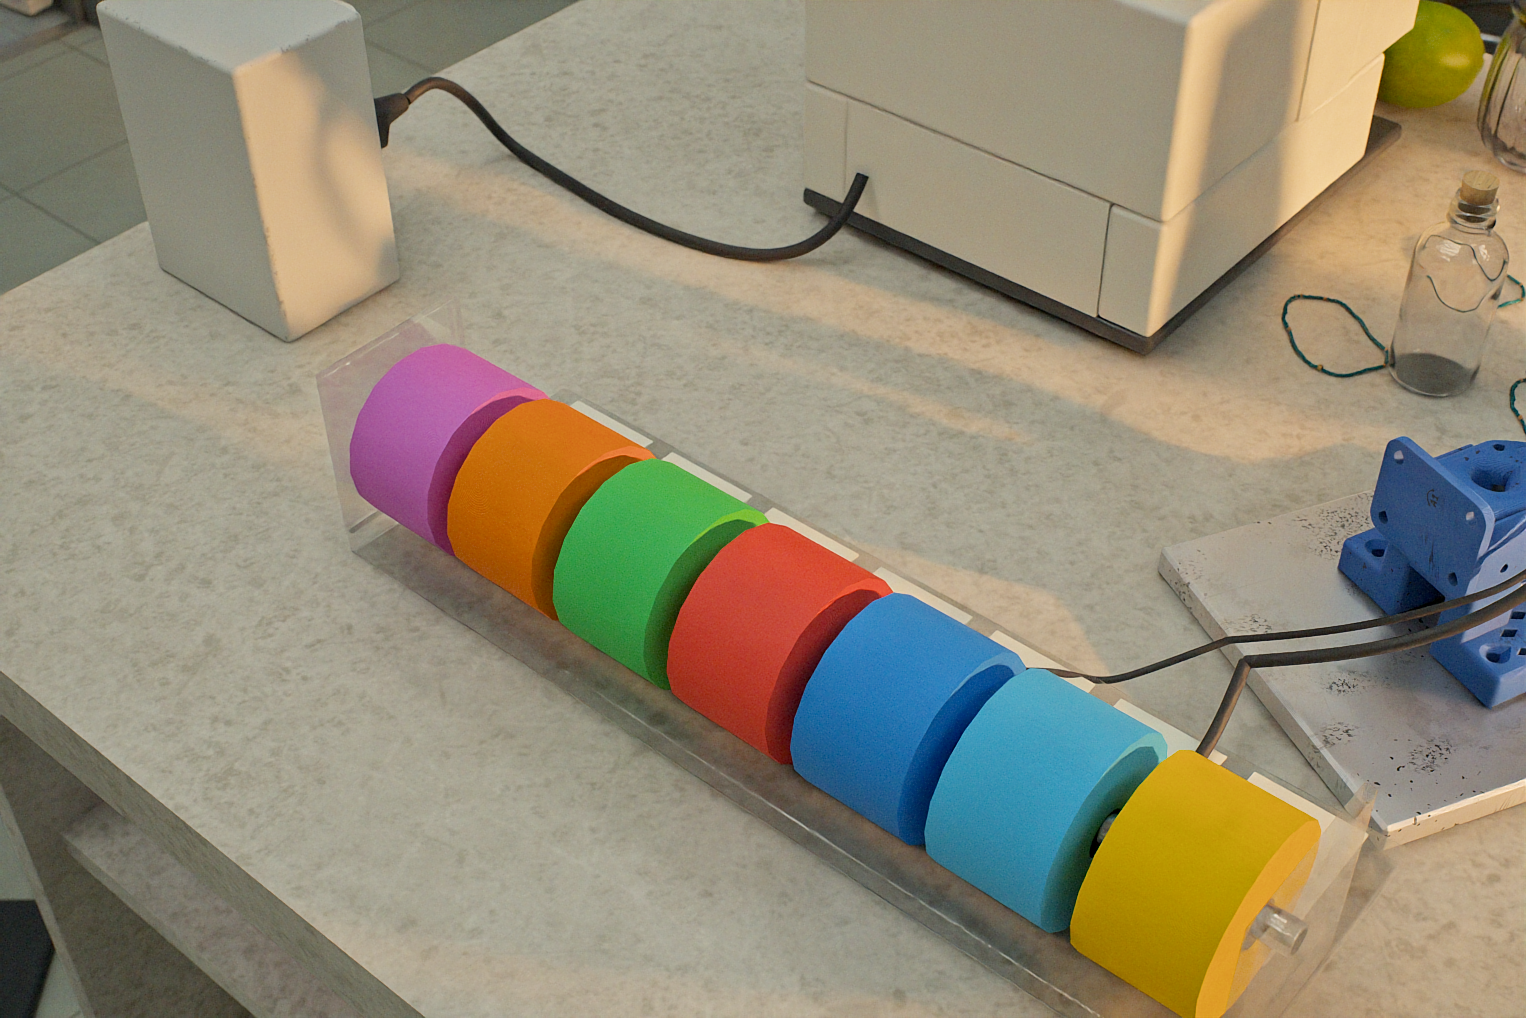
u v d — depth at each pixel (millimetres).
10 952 1739
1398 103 1043
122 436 850
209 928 1014
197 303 925
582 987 633
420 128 1047
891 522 803
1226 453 834
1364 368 876
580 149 1028
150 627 760
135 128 889
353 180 885
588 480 703
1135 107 808
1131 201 835
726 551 664
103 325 913
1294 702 707
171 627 760
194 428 854
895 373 879
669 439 845
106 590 776
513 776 701
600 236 965
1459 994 627
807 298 924
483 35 3071
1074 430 847
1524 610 718
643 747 711
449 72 1093
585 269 944
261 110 827
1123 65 801
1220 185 858
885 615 639
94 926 1117
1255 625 737
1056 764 593
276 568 785
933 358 887
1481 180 808
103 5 854
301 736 716
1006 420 853
